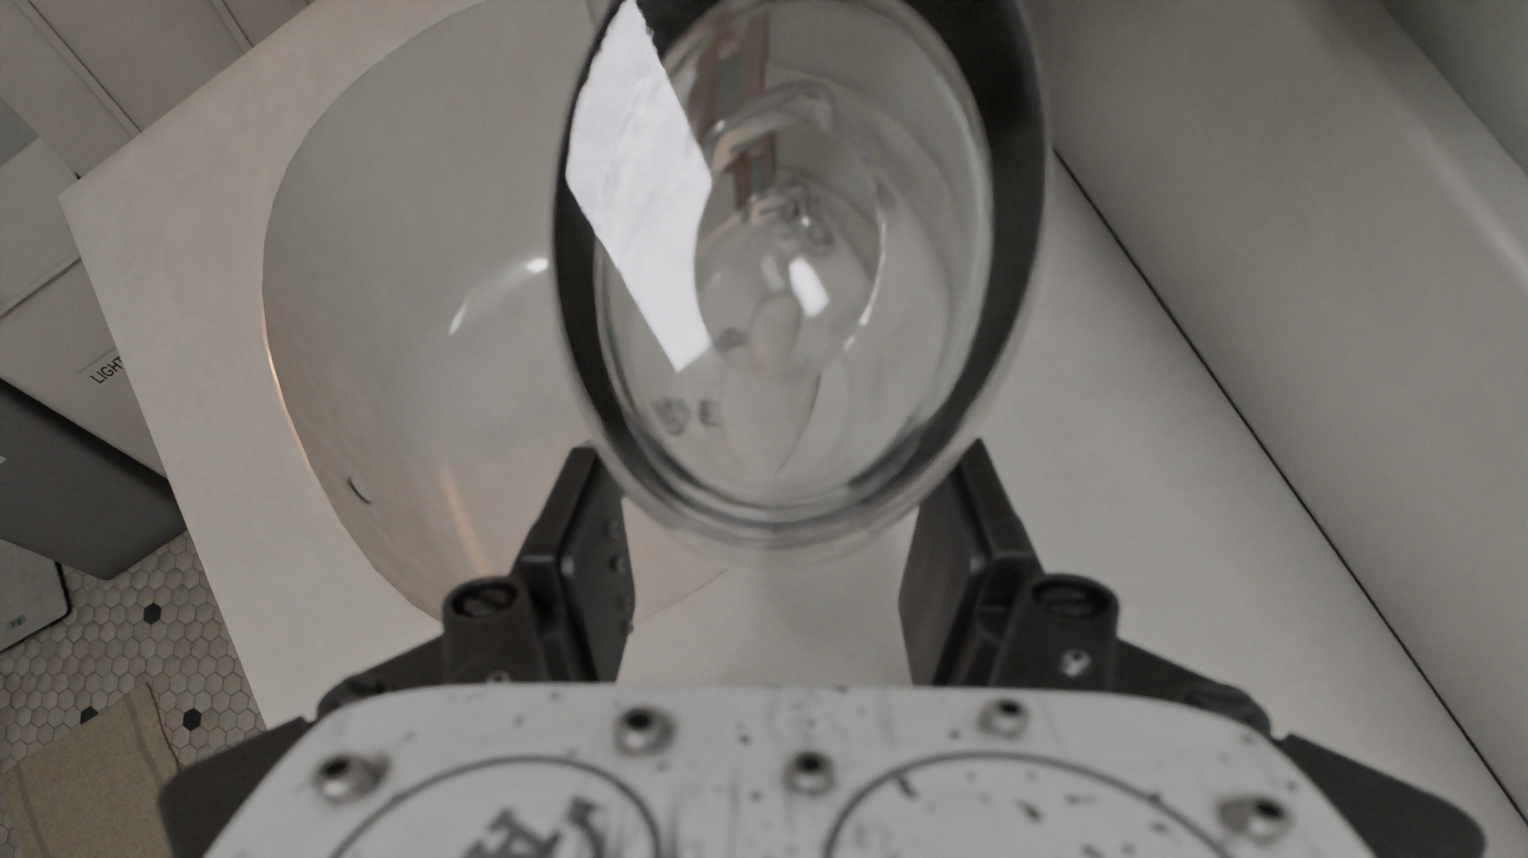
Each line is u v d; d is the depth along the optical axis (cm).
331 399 40.7
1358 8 18.7
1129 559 27.2
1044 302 28.6
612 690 5.9
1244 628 26.2
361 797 5.0
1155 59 23.4
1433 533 22.3
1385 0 19.0
